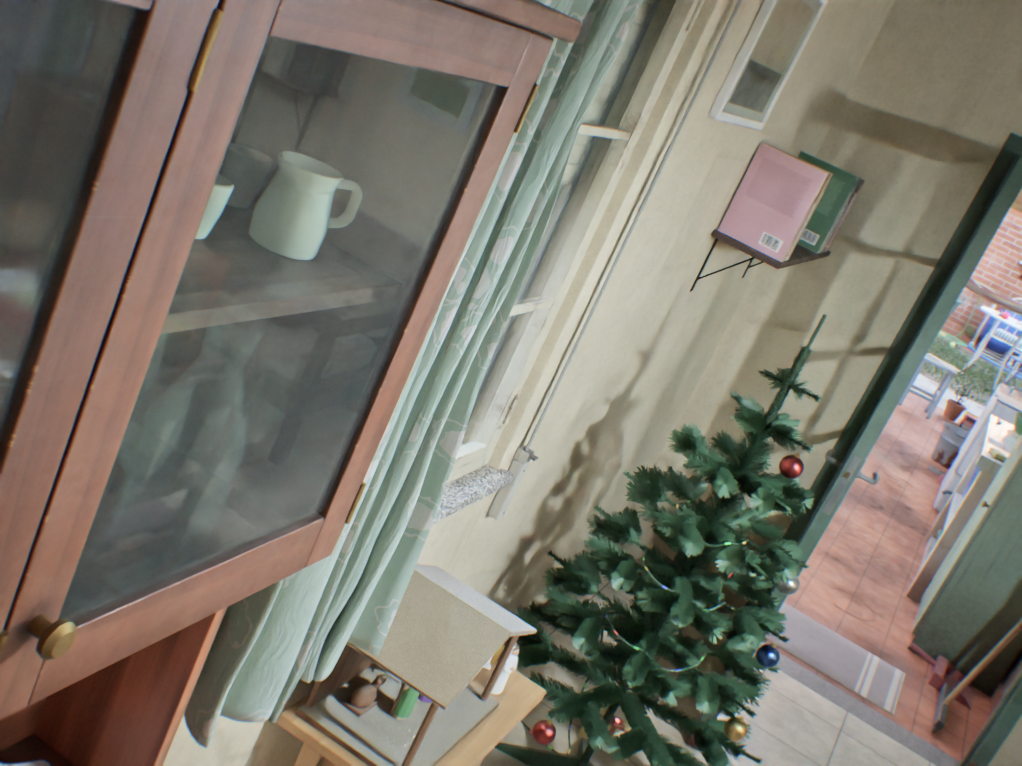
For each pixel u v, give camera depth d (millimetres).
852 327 4400
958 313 15652
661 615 3222
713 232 3544
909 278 4301
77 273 732
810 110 3897
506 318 1667
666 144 2712
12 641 873
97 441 839
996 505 5185
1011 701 4348
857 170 4322
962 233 4206
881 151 4282
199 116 757
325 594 1564
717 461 3134
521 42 1103
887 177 4285
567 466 3461
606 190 2602
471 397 1709
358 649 2246
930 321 3431
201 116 759
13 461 770
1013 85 4090
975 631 5287
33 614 879
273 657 1555
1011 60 4083
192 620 1116
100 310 769
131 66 686
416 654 2267
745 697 3144
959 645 5322
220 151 794
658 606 2990
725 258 3913
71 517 859
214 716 1493
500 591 3525
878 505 7269
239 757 2314
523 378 2775
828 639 5122
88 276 742
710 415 4649
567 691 3134
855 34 3907
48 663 933
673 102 2601
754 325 4538
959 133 4175
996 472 5759
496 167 1195
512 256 1550
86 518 876
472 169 1155
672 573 3221
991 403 7568
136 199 745
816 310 4442
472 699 2601
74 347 765
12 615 859
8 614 859
